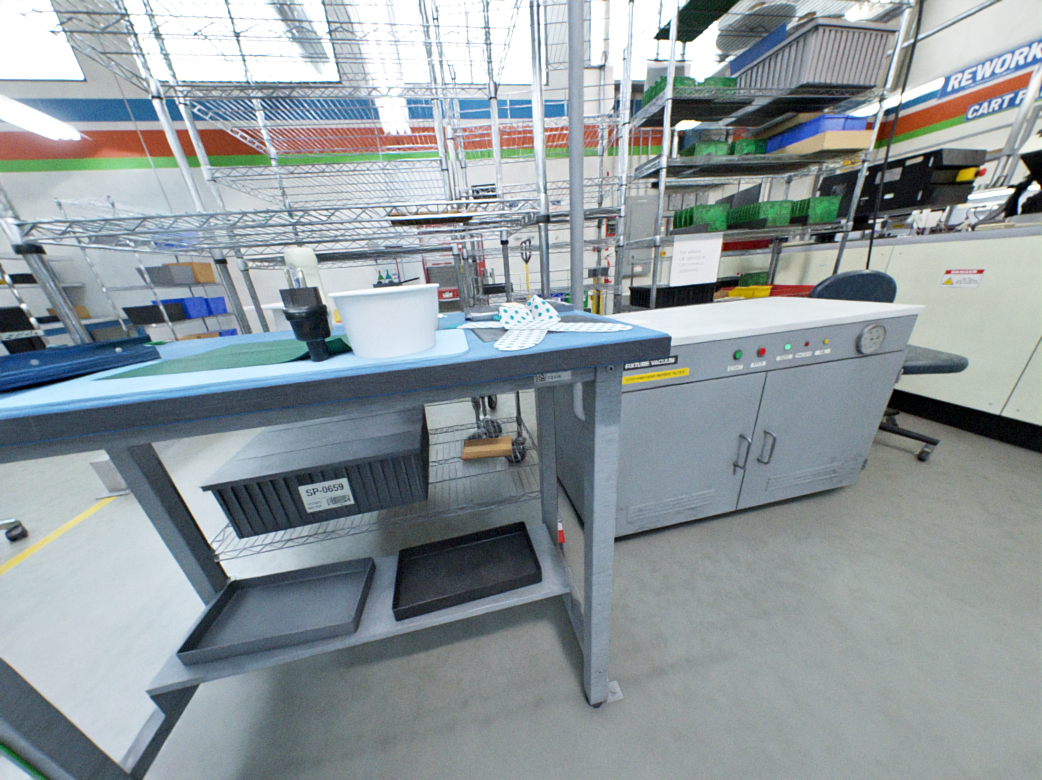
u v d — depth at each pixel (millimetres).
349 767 674
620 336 376
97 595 1122
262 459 961
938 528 1112
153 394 298
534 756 668
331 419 1207
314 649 662
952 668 751
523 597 731
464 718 734
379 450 957
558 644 863
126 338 421
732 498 1153
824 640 824
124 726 769
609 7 2832
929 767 613
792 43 1474
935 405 1741
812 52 1421
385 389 330
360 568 829
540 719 722
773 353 959
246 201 4385
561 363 358
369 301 323
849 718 685
